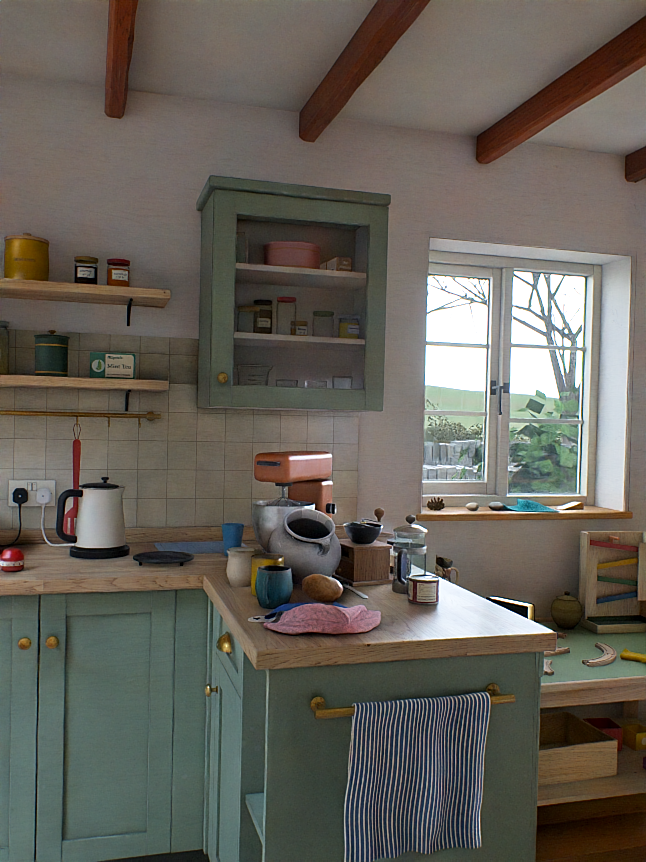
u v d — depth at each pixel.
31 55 2.476
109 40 2.167
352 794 1.531
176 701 2.244
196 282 2.805
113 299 2.592
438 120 2.930
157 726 2.231
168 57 2.469
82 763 2.186
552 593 3.233
